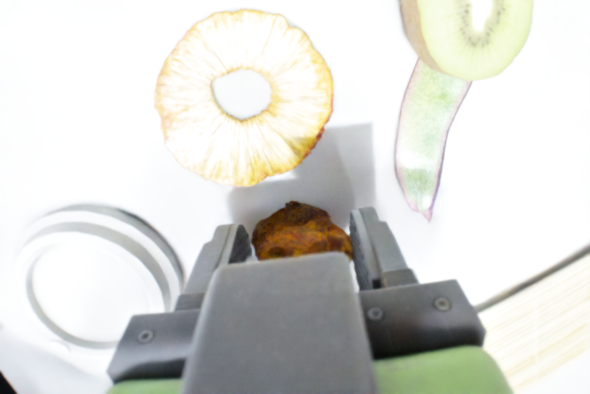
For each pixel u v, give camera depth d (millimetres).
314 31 145
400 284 98
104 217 143
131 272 148
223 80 144
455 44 120
